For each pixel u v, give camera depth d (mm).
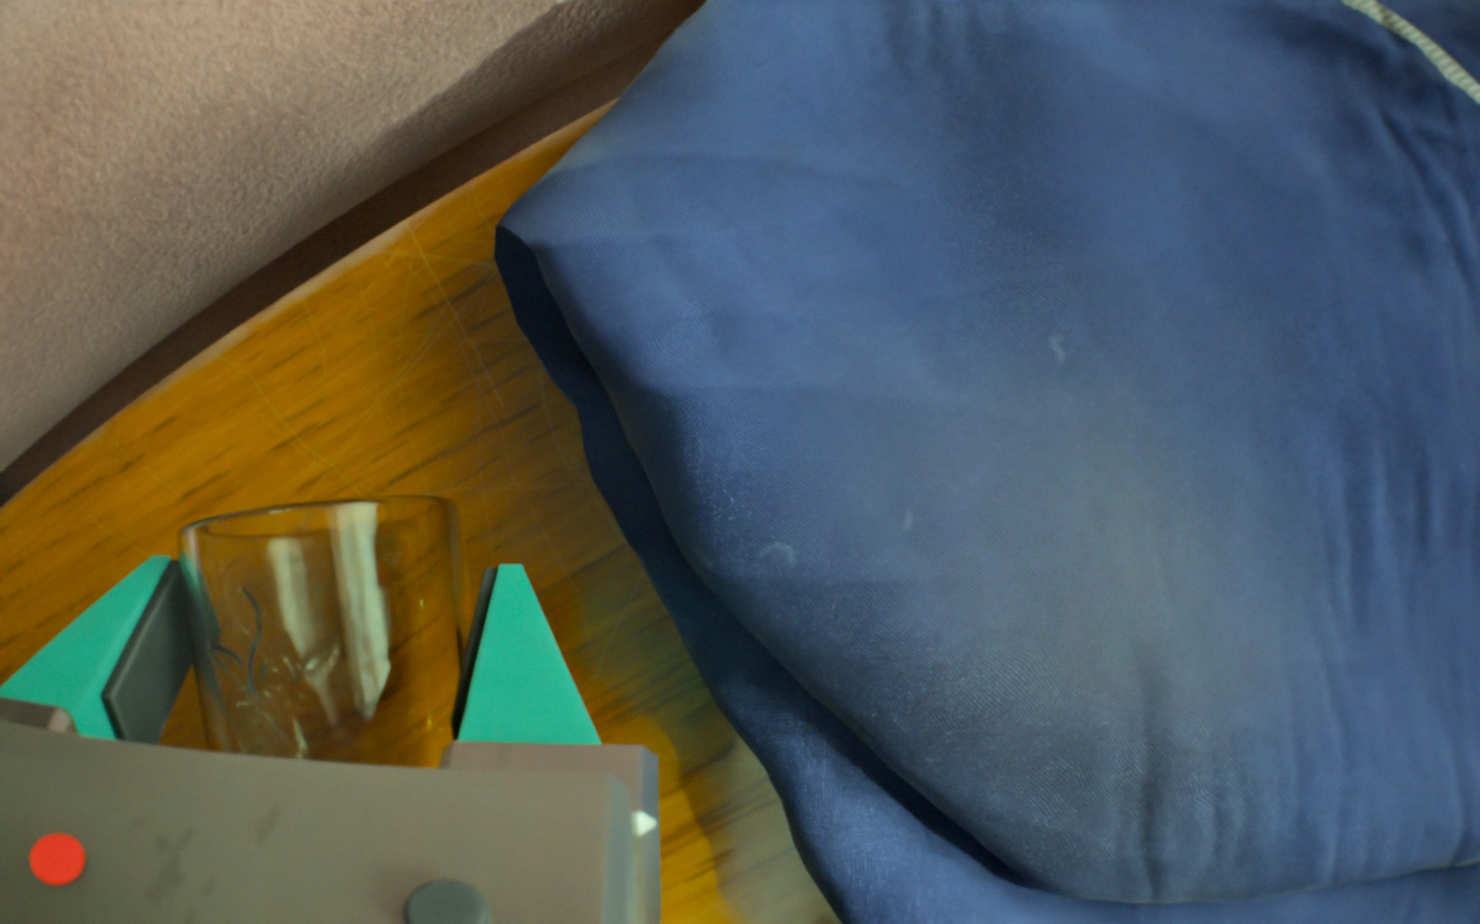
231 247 230
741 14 165
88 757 86
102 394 302
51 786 82
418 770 90
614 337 145
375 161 233
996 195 153
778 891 158
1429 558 144
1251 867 136
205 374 174
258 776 88
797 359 144
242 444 172
